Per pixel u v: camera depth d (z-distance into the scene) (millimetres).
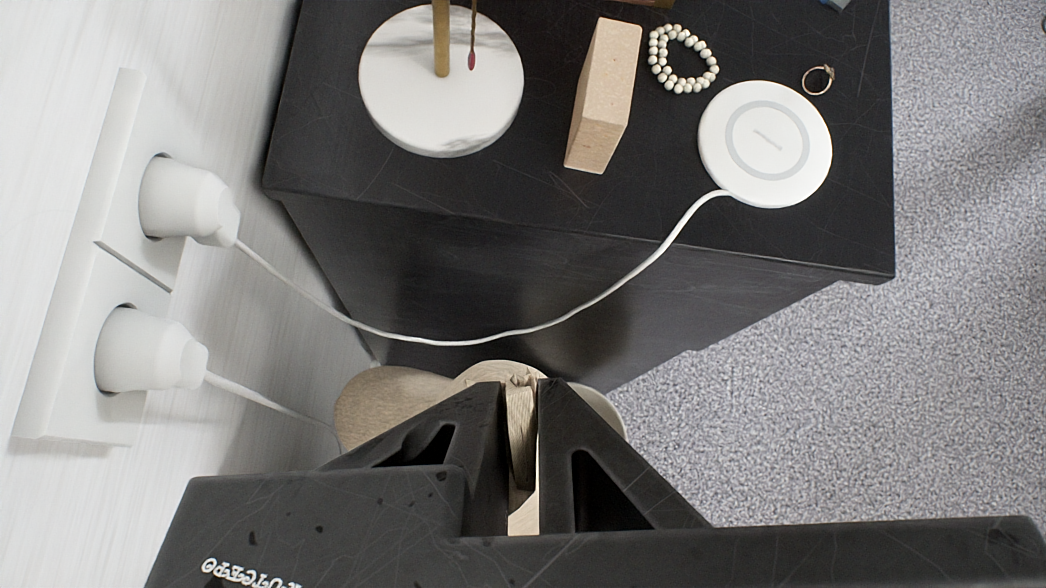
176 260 357
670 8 520
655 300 636
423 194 469
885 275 486
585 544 70
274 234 557
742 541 69
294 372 686
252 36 450
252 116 471
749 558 68
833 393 1421
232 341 493
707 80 503
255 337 545
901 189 1549
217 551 73
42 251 265
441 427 107
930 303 1488
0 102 232
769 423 1394
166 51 340
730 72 513
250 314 525
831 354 1441
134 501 373
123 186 295
